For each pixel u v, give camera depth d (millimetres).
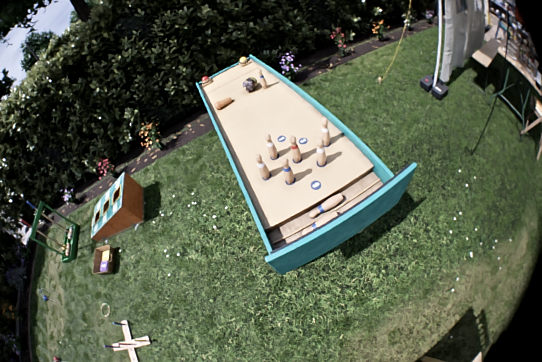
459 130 1016
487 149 731
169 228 1803
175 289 1398
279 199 876
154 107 2611
